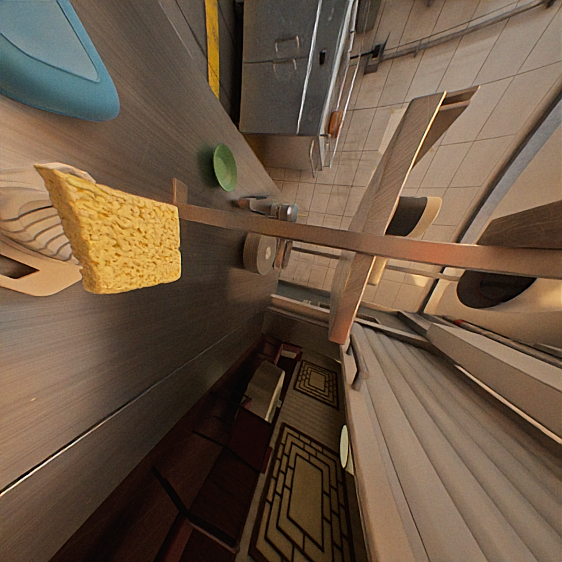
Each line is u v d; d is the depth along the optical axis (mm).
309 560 2510
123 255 142
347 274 266
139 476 1496
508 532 256
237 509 2681
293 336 951
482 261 190
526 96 1413
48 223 185
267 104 1358
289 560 2467
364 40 1602
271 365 3231
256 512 2706
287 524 2678
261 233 263
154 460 1591
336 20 1194
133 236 145
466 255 192
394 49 1555
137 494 1552
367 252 220
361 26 1565
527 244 177
